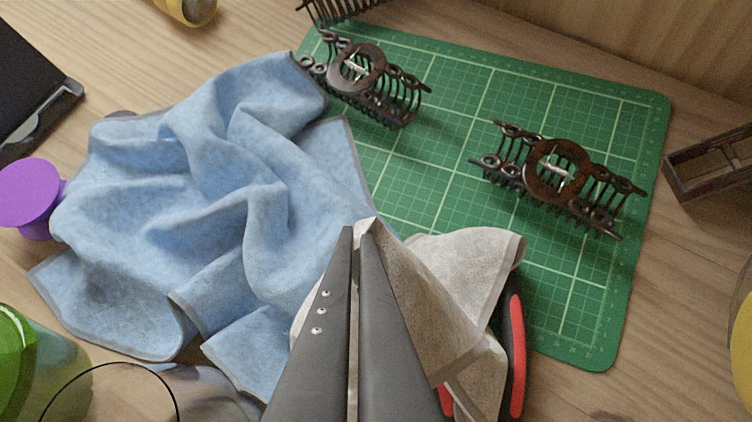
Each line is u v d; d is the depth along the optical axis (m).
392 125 0.433
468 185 0.404
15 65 0.459
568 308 0.357
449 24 0.475
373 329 0.144
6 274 0.415
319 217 0.384
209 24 0.506
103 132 0.432
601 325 0.351
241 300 0.373
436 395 0.327
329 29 0.484
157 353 0.373
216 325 0.364
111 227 0.406
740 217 0.374
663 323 0.349
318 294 0.159
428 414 0.117
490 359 0.290
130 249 0.407
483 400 0.280
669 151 0.401
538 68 0.442
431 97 0.441
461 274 0.343
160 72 0.487
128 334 0.381
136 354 0.375
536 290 0.365
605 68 0.438
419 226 0.394
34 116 0.468
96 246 0.376
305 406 0.117
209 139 0.389
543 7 0.459
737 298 0.351
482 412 0.280
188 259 0.402
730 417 0.323
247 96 0.453
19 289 0.409
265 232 0.350
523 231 0.384
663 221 0.379
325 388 0.123
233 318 0.373
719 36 0.389
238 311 0.373
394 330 0.144
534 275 0.369
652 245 0.372
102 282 0.376
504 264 0.340
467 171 0.409
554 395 0.338
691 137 0.404
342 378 0.127
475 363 0.274
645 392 0.333
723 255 0.364
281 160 0.401
